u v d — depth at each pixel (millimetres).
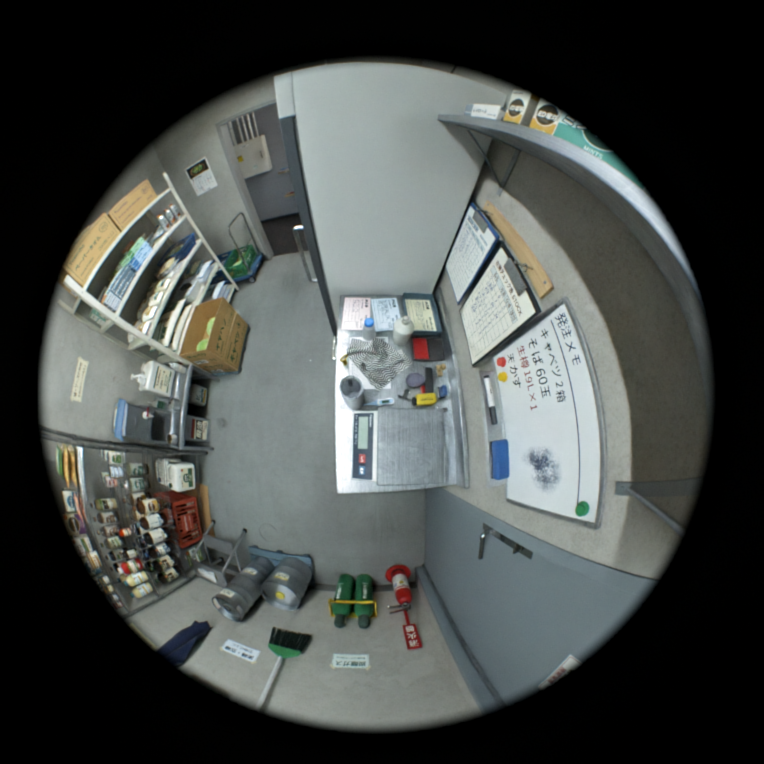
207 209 975
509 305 370
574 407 238
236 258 1772
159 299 794
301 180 330
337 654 438
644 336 85
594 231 107
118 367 641
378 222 525
